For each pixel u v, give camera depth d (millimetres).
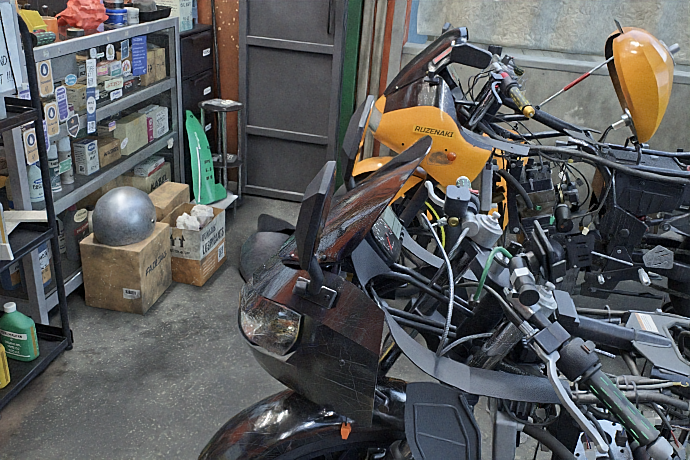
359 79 3385
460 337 1201
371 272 1067
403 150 2288
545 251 1043
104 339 2317
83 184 2453
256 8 3240
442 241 2557
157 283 2561
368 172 2532
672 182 2185
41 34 2086
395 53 3299
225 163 3309
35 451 1817
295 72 3327
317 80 3317
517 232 2382
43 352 2168
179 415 1990
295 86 3358
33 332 2096
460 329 1206
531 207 2331
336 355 1032
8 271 2276
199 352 2289
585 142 2217
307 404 1209
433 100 2181
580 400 1068
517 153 2170
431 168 2261
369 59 3353
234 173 3812
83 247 2395
